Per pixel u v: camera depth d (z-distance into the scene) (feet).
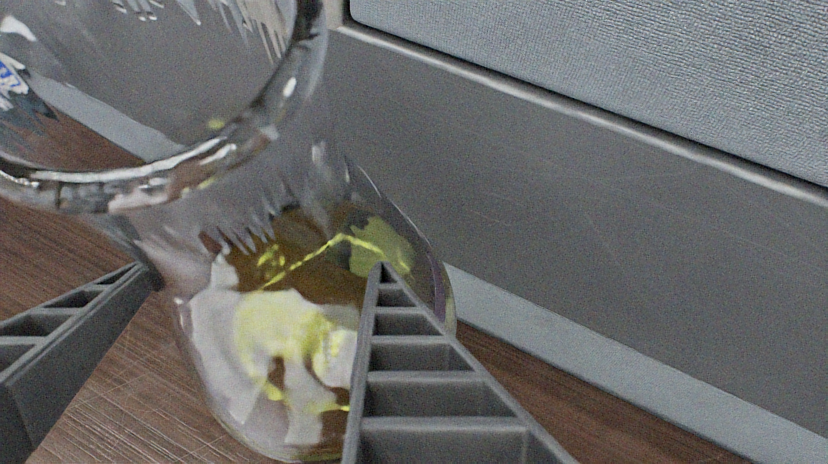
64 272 1.391
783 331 0.901
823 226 0.736
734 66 0.656
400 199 1.149
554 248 1.026
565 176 0.889
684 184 0.793
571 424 1.227
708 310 0.949
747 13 0.610
